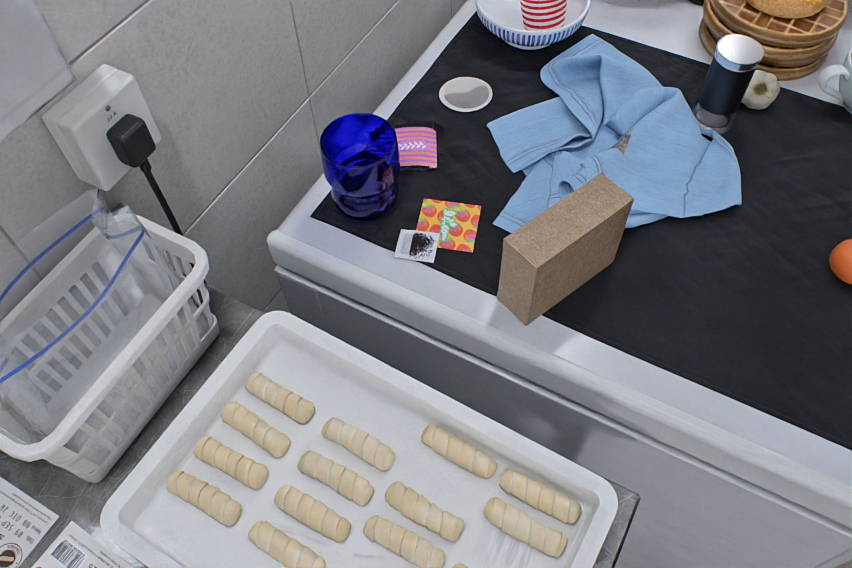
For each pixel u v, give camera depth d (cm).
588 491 62.8
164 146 79.1
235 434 69.9
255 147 95.1
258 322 72.6
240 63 85.3
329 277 79.9
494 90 93.8
